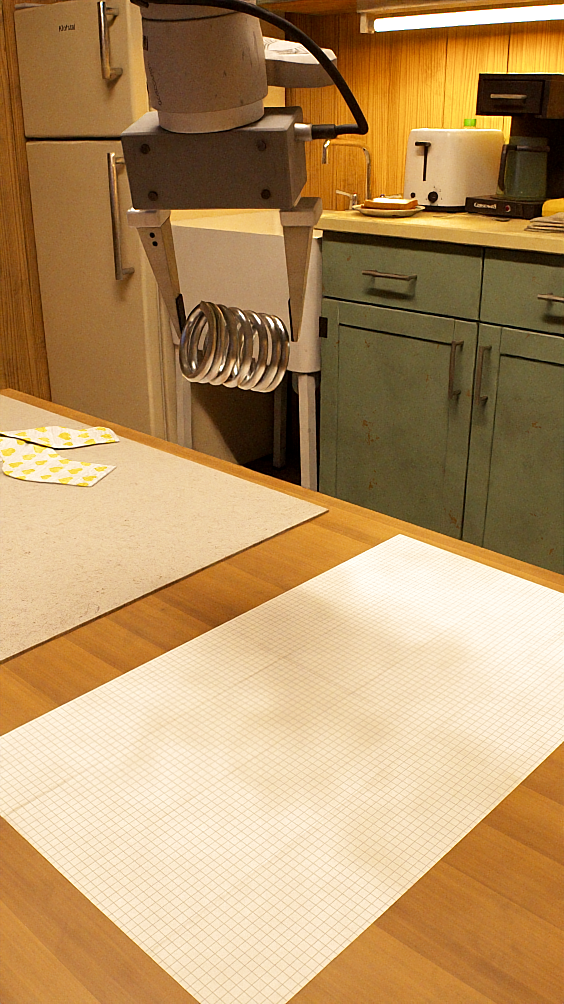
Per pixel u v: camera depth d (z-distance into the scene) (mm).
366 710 594
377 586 753
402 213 1997
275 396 2984
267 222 2765
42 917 436
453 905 443
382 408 2127
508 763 543
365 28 2233
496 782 527
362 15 2226
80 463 1011
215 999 394
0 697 608
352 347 2133
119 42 2295
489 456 1955
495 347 1864
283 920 435
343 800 514
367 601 729
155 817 502
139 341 2610
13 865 468
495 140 2150
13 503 912
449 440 2015
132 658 653
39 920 435
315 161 2772
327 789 523
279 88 2695
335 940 424
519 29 2211
